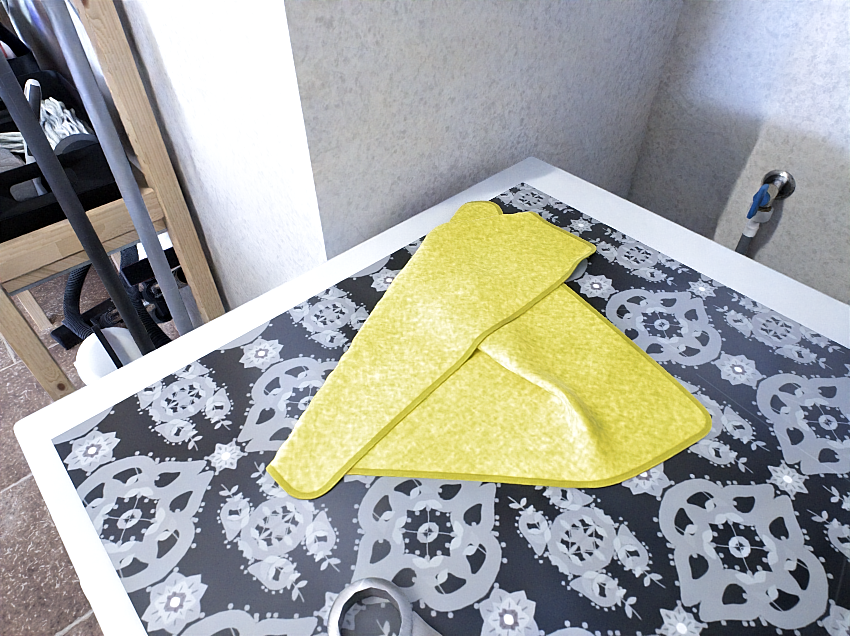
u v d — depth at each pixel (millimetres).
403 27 502
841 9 677
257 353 461
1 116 956
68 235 788
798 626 313
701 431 403
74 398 433
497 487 374
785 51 740
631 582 330
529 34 620
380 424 408
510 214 586
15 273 767
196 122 689
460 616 318
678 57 846
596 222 590
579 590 327
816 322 487
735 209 893
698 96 852
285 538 351
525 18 602
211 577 334
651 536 350
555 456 389
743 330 477
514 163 730
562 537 350
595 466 381
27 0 1080
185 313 811
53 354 1601
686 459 389
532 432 404
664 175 957
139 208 716
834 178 768
